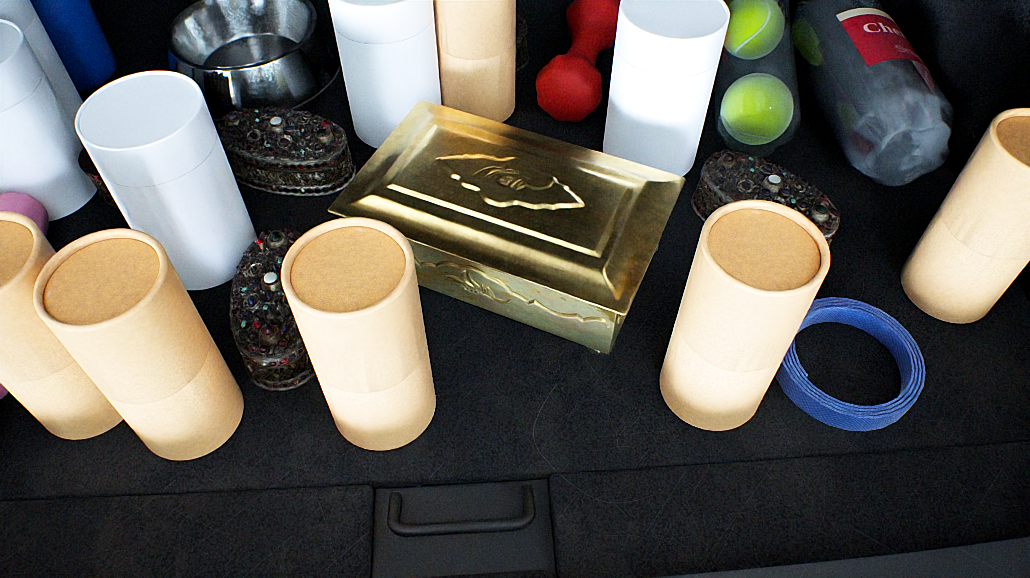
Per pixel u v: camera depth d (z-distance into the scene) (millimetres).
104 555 479
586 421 542
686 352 492
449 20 652
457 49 671
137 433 501
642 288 617
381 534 500
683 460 524
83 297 415
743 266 430
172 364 447
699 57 589
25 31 646
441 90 731
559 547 486
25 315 432
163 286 418
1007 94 631
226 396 513
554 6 876
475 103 715
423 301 608
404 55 642
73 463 519
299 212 669
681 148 665
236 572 474
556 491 509
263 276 552
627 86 627
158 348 431
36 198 639
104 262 430
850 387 560
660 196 581
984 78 660
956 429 538
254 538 488
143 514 497
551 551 494
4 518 493
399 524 485
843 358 576
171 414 475
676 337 503
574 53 733
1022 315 602
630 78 619
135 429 493
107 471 515
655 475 517
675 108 625
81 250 436
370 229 447
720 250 438
